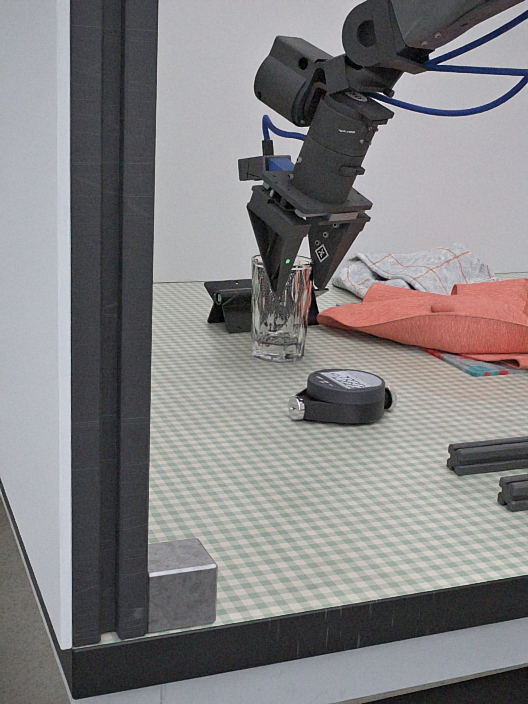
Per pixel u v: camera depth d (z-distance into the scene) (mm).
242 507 695
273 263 1024
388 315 1195
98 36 437
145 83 450
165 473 748
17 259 579
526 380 1042
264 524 670
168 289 1404
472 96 1556
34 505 570
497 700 1921
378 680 609
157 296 1355
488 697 1930
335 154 953
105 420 496
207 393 945
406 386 999
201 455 788
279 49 973
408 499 723
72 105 441
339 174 966
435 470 781
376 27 894
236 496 713
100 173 453
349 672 598
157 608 528
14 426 633
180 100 1386
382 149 1522
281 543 644
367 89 933
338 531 665
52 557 519
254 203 999
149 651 530
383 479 758
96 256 463
